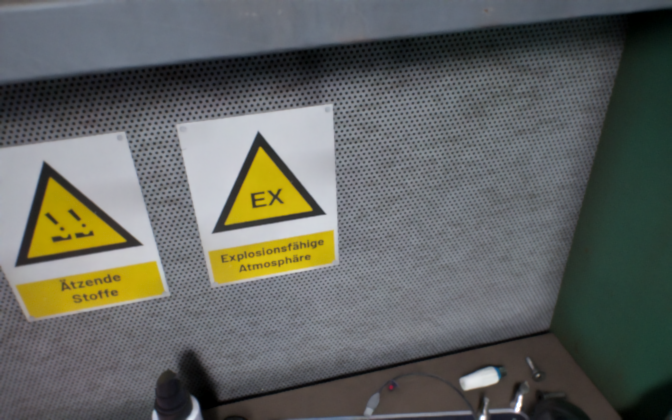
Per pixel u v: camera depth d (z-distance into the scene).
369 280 0.582
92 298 0.511
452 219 0.562
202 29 0.146
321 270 0.558
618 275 0.555
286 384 0.642
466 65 0.469
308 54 0.432
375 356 0.652
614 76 0.511
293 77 0.439
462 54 0.463
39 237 0.464
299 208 0.509
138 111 0.425
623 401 0.581
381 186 0.518
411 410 0.587
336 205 0.517
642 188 0.502
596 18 0.473
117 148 0.437
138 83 0.413
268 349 0.603
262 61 0.426
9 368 0.534
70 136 0.423
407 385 0.615
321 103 0.457
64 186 0.444
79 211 0.459
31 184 0.436
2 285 0.481
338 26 0.155
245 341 0.588
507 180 0.550
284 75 0.436
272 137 0.463
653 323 0.518
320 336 0.611
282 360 0.618
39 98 0.403
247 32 0.150
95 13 0.138
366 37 0.158
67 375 0.556
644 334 0.532
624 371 0.571
